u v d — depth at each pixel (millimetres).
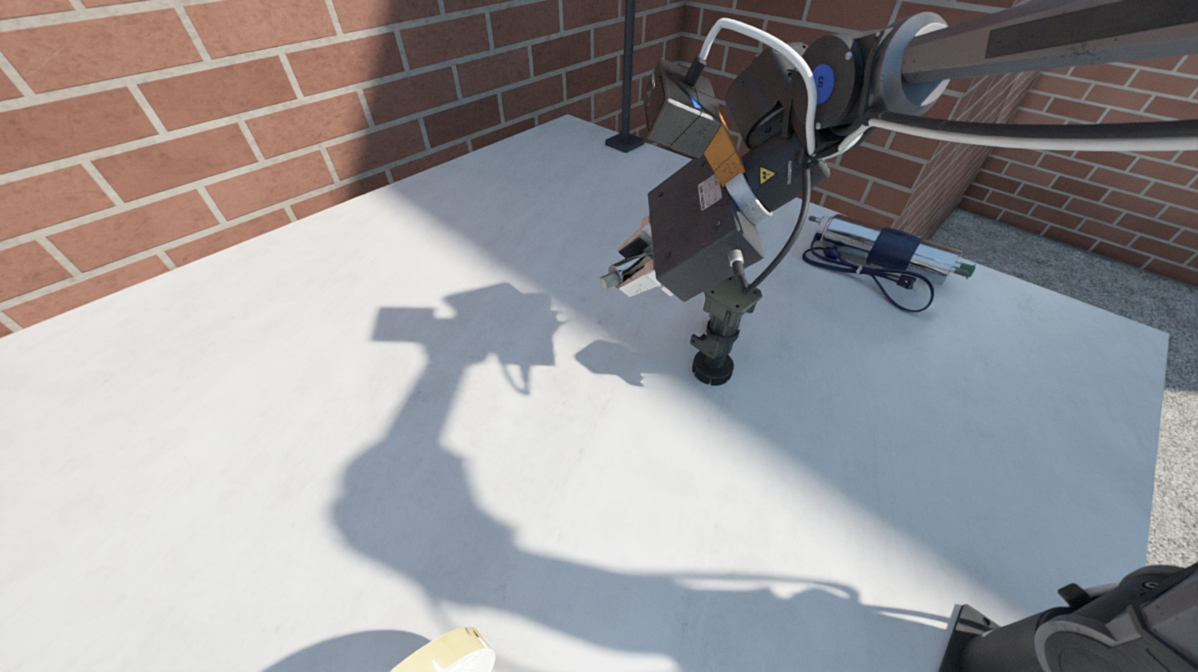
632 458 458
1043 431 477
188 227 753
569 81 1156
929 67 250
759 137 387
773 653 345
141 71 628
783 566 387
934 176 1304
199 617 362
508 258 689
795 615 362
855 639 350
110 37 594
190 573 385
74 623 360
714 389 517
